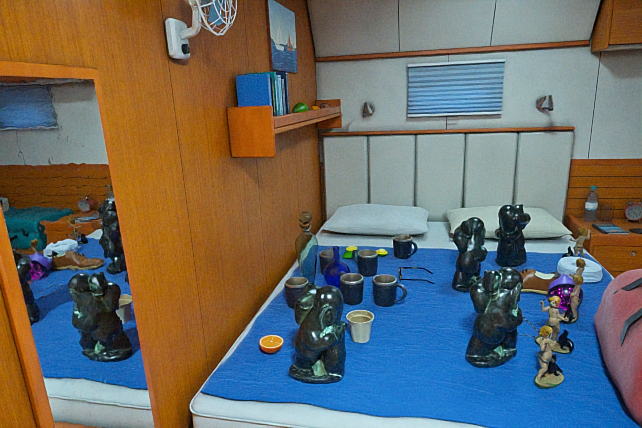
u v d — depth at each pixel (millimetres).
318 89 2863
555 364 1251
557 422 1090
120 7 999
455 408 1153
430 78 2684
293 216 2388
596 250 2365
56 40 826
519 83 2602
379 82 2770
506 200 2743
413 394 1214
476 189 2764
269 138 1539
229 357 1426
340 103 2791
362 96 2816
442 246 2376
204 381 1423
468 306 1694
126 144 1027
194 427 1241
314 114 2112
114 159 988
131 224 1050
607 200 2672
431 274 2006
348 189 2943
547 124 2630
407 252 2196
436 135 2732
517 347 1413
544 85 2577
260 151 1559
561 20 2406
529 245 2333
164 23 1166
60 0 834
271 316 1682
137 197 1070
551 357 1225
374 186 2899
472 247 1798
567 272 1879
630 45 2280
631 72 2467
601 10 2334
